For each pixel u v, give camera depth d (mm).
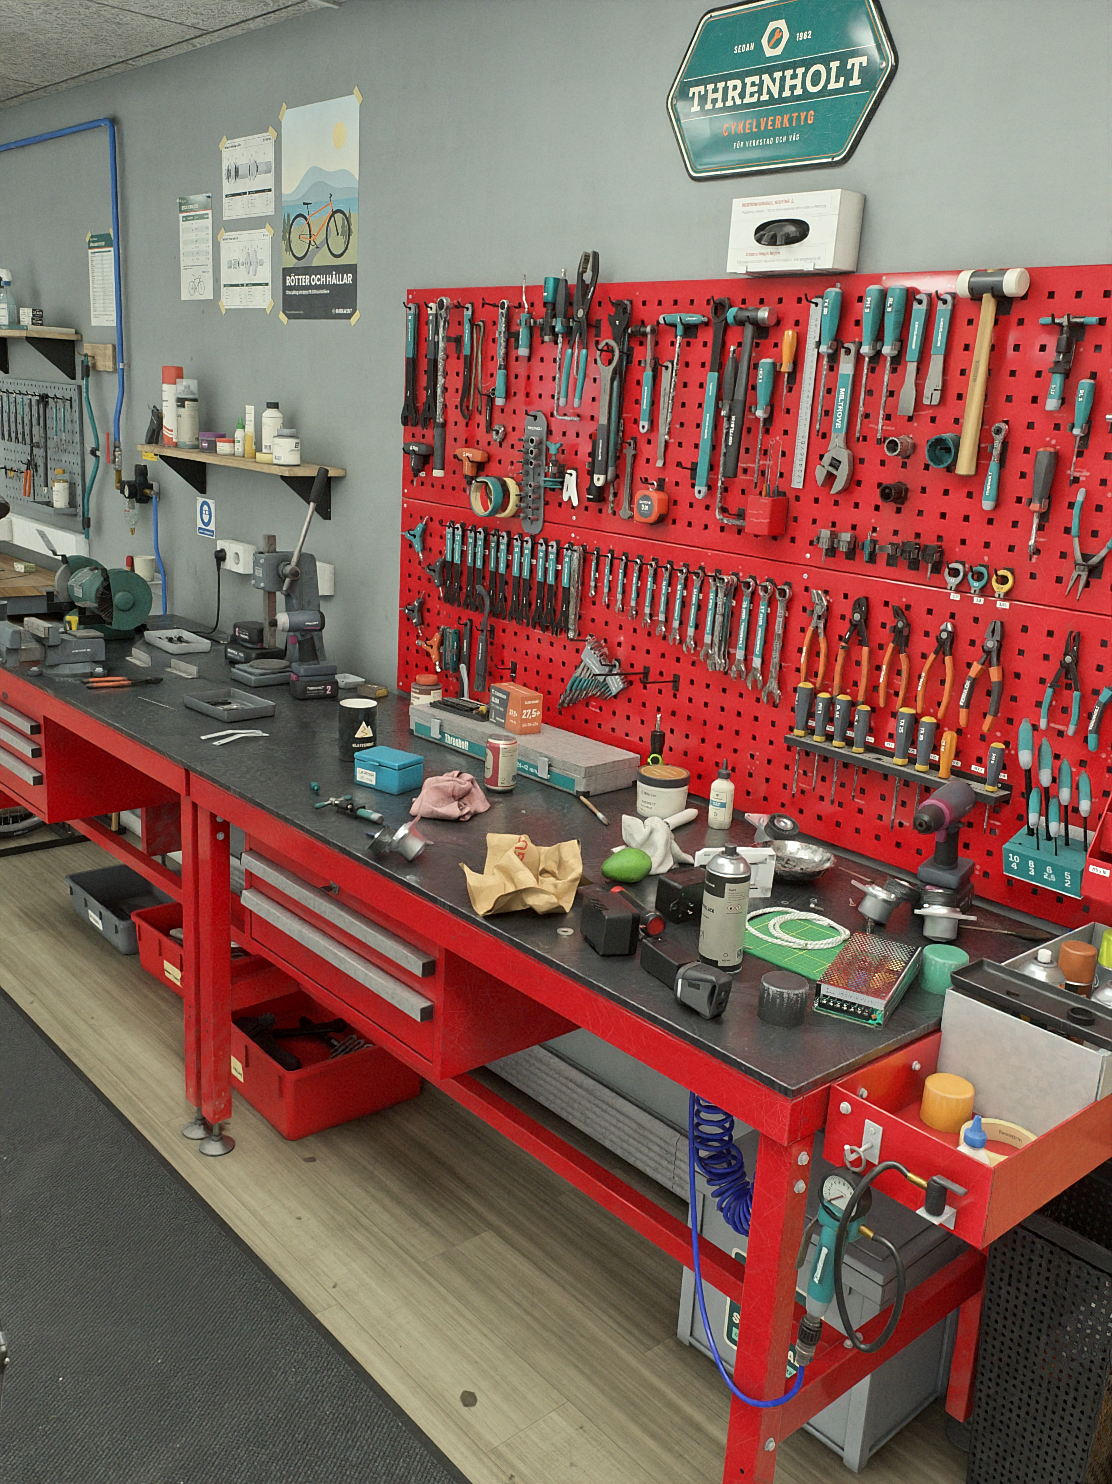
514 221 2853
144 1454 2098
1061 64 1917
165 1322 2385
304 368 3578
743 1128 2689
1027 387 1998
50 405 4919
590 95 2633
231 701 3206
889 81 2122
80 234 4553
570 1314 2472
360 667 3565
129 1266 2526
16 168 4896
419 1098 3182
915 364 2118
